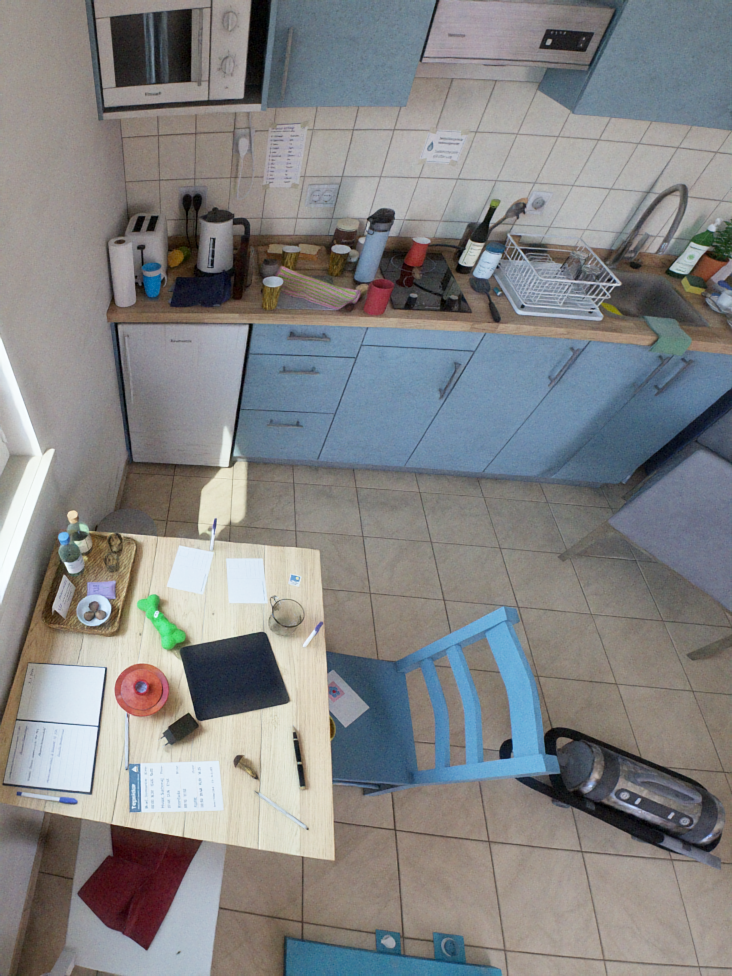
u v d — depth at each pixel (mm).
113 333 1827
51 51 958
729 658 1648
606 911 1292
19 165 892
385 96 1221
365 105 1249
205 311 1661
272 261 1709
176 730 994
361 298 1629
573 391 1679
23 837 1356
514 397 1756
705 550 1449
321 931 1362
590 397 1684
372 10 1066
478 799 1507
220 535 2200
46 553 1328
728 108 1036
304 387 1904
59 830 1587
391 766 1193
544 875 1367
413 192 1640
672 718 1562
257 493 2318
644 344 1429
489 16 1033
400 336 1634
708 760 1471
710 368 1471
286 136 1562
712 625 1729
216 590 1201
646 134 1318
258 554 1249
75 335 1381
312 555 1231
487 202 1613
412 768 1185
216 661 1095
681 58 984
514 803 1487
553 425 1830
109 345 1820
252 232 1873
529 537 2037
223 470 2423
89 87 1235
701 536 1441
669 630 1738
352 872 1437
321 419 2036
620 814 1301
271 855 1488
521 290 1545
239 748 988
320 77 1213
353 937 1344
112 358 1895
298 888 1430
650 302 1636
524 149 1447
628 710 1598
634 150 1366
